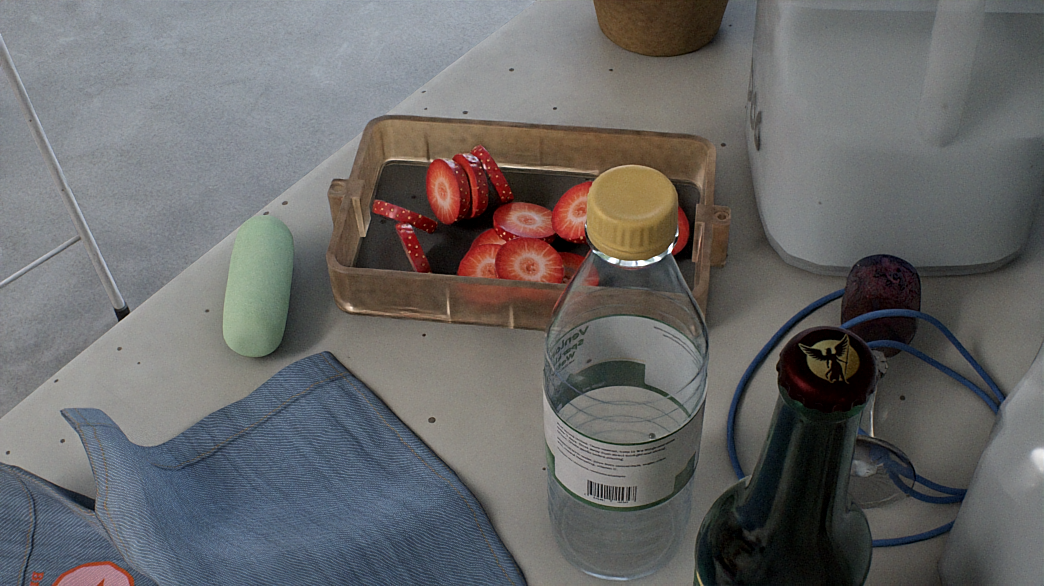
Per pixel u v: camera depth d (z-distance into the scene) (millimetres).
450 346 723
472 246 755
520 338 725
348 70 2010
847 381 416
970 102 670
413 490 657
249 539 615
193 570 576
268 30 2079
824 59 674
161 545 581
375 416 690
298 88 1989
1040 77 671
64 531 648
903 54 672
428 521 637
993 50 670
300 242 774
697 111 834
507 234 748
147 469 632
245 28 2085
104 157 1911
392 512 640
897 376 701
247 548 604
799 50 674
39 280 1763
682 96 843
